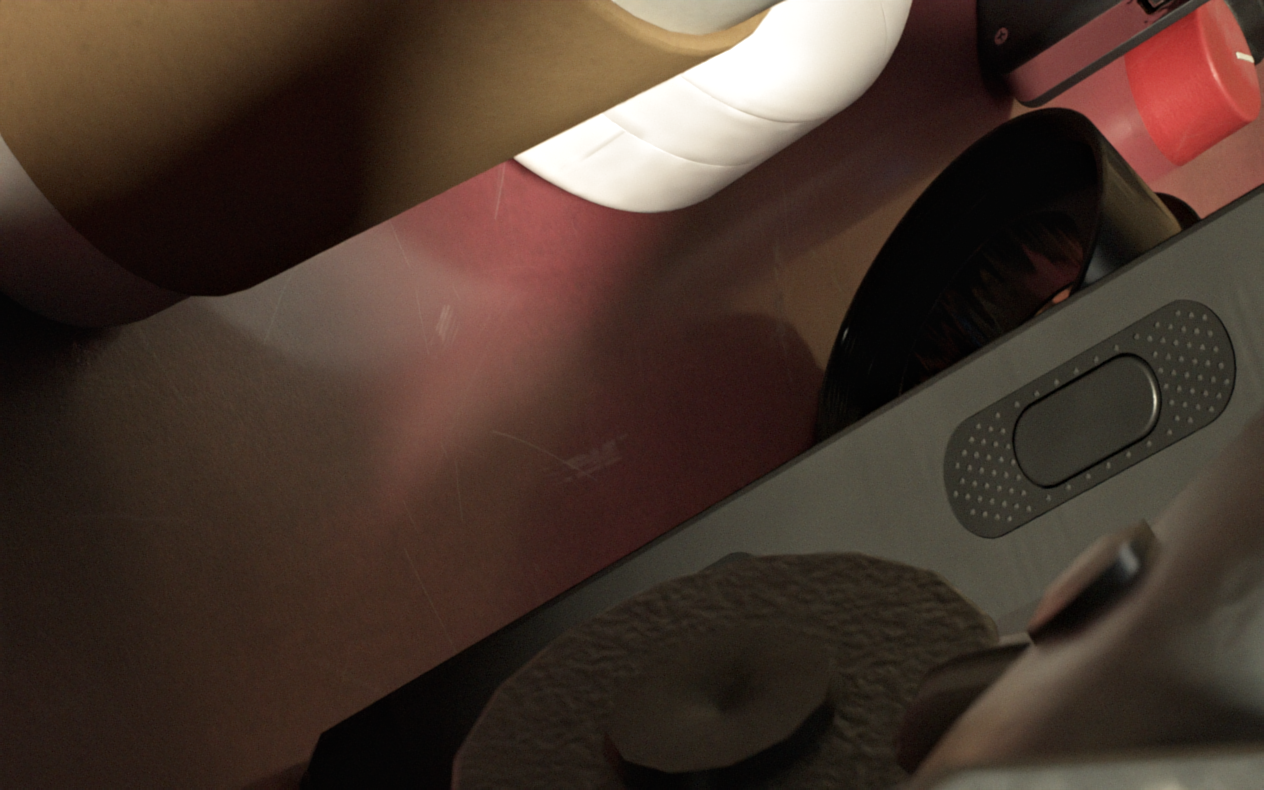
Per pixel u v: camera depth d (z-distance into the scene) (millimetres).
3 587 266
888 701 78
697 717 79
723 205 393
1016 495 237
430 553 318
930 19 465
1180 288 227
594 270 362
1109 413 231
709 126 340
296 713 292
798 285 403
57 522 274
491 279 344
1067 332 233
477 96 245
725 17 244
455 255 340
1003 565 237
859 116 434
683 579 86
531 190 357
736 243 393
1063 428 233
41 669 266
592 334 357
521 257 350
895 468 242
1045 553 235
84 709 269
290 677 293
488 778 80
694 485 365
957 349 400
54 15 251
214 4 243
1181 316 228
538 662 85
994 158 398
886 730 77
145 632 279
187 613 284
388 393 321
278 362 308
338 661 300
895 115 444
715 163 350
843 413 396
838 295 411
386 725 272
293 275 314
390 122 248
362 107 246
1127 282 230
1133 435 230
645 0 237
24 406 276
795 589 84
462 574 321
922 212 402
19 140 259
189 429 293
